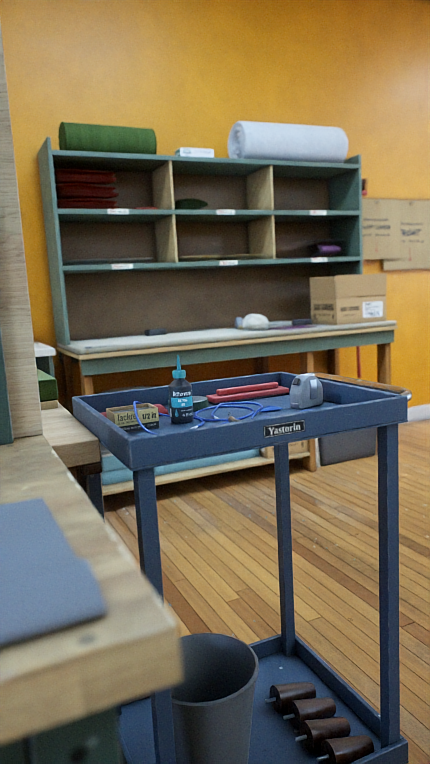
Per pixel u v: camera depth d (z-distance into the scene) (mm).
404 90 4047
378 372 3571
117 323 3397
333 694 1383
